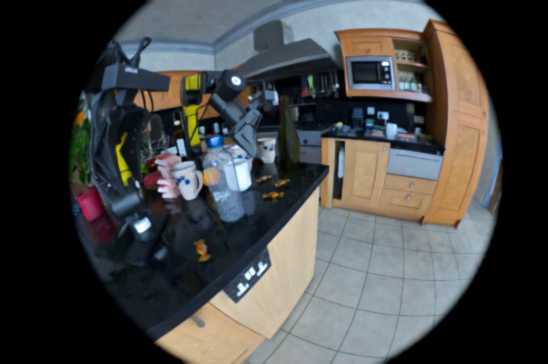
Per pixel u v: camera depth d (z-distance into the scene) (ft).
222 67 8.998
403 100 4.449
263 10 5.087
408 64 3.163
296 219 1.600
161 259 0.631
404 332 0.971
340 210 5.563
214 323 0.638
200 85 1.124
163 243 0.769
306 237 2.006
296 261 1.835
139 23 2.153
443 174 2.889
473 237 1.897
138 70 0.283
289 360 1.096
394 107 4.792
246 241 0.864
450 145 2.526
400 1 2.110
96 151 0.270
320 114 6.752
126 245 0.633
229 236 0.906
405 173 3.706
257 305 1.126
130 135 0.492
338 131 5.378
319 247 3.998
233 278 0.690
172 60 6.321
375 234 4.038
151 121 6.385
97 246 0.448
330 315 2.014
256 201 1.318
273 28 5.241
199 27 5.257
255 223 1.033
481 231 1.769
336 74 5.597
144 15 1.887
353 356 0.938
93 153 0.260
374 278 2.625
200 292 0.493
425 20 1.982
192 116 1.725
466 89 1.554
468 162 2.181
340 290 2.574
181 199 1.392
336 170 5.184
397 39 2.889
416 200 3.690
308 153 5.645
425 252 2.680
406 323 1.154
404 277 2.303
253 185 1.632
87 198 0.678
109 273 0.320
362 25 3.920
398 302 1.754
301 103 7.415
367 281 2.609
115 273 0.356
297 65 5.463
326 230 4.645
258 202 1.301
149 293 0.374
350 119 6.075
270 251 1.220
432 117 3.471
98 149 0.280
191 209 1.213
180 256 0.693
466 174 2.301
